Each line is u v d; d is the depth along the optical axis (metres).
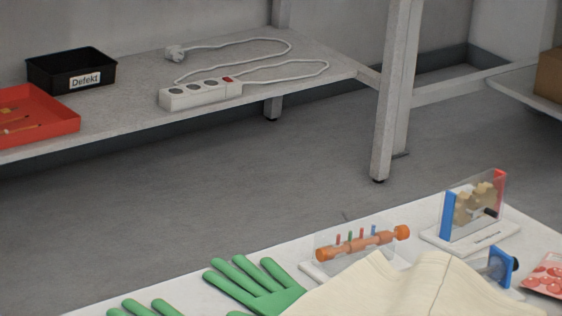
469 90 4.585
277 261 2.125
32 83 3.978
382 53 4.927
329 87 4.813
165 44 4.333
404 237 2.152
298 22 4.634
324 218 4.092
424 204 2.318
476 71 5.131
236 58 4.260
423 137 4.615
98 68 3.969
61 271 3.732
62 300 3.612
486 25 5.093
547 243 2.237
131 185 4.175
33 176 4.177
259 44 4.369
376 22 4.853
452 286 2.008
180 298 2.016
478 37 5.134
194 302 2.009
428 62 5.070
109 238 3.900
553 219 4.195
